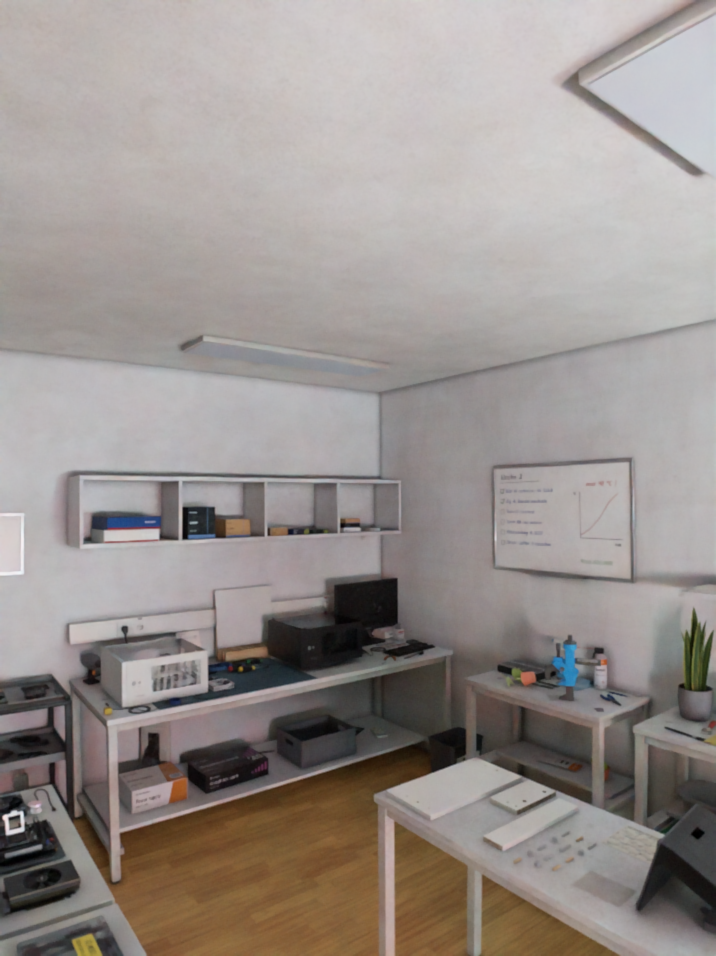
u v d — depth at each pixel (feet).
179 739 12.453
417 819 6.257
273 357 11.298
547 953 7.595
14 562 10.763
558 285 7.828
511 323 9.571
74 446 11.453
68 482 11.305
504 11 3.301
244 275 7.433
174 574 12.523
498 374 12.726
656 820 8.754
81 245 6.435
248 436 13.612
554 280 7.646
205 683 10.511
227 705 10.344
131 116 4.233
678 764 9.420
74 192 5.294
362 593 14.134
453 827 6.085
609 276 7.484
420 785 6.917
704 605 9.349
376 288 7.950
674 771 9.633
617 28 3.405
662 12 3.266
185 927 8.158
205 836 10.545
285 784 12.588
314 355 11.381
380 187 5.323
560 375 11.524
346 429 15.193
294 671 11.827
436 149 4.722
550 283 7.756
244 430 13.559
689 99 3.861
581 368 11.165
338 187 5.318
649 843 5.665
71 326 9.471
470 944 7.552
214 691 10.562
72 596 11.344
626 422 10.450
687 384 9.616
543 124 4.376
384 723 14.649
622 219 5.911
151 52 3.598
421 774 13.020
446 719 13.311
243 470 13.516
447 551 13.830
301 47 3.592
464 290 8.035
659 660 9.901
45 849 5.099
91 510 11.583
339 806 11.650
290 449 14.236
